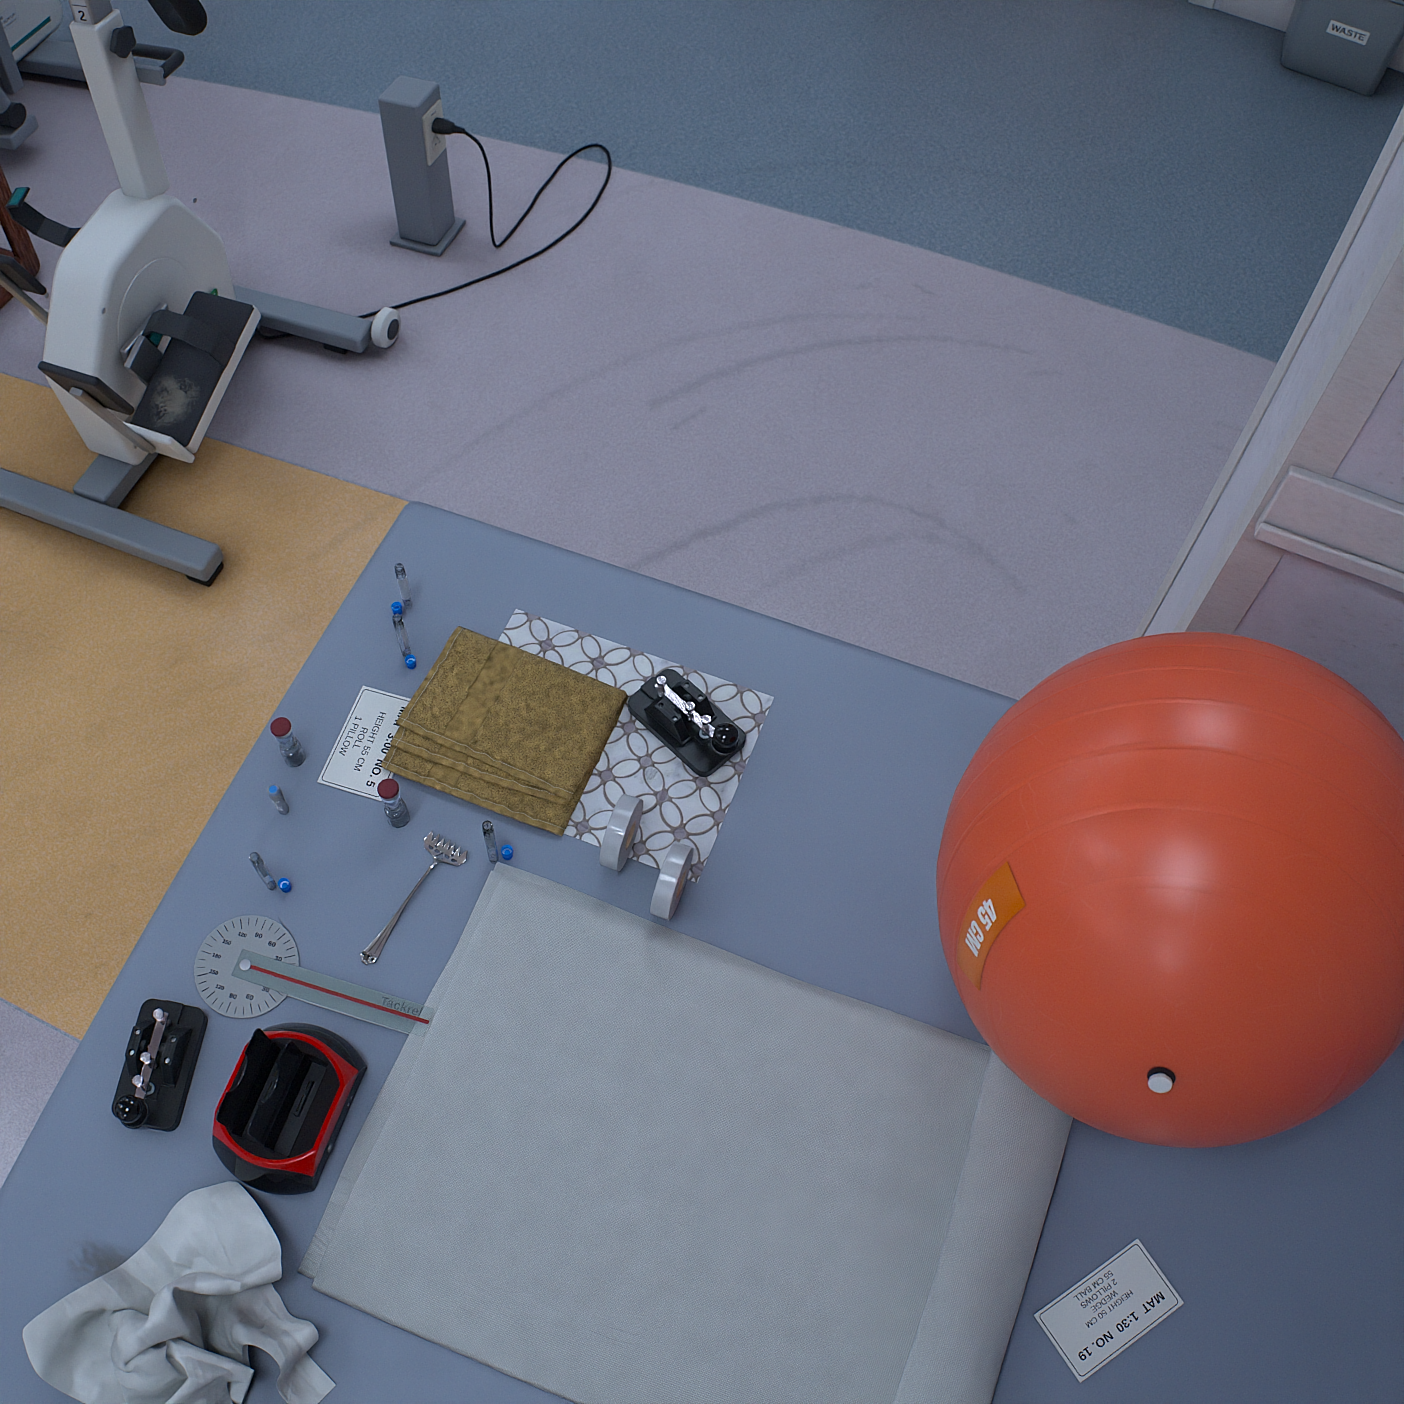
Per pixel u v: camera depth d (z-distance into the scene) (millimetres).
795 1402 1069
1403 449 1042
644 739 1423
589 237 2638
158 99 2908
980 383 2454
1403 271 905
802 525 2251
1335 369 1006
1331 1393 1074
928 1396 1037
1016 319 2558
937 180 2793
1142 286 2638
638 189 2730
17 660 2048
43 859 1864
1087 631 2157
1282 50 3223
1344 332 1008
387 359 2432
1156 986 911
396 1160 1169
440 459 2302
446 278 2559
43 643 2068
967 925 1041
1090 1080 975
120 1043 1216
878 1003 1275
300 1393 1051
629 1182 1170
